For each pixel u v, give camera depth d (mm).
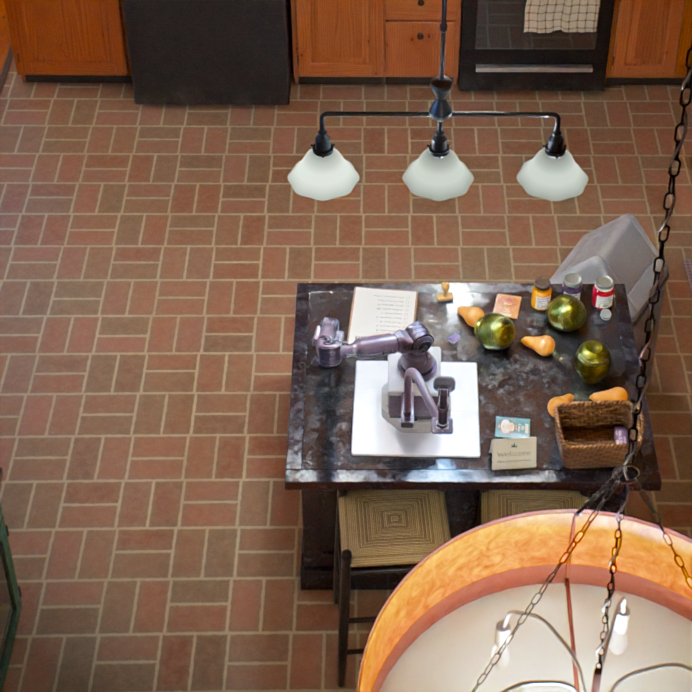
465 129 7840
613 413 5013
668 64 7956
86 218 7278
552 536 3362
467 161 7637
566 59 7888
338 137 7779
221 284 6934
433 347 5070
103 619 5585
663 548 3314
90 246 7126
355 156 7661
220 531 5881
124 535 5866
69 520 5921
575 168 4787
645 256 5993
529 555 3393
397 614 3207
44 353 6597
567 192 4760
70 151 7671
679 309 6836
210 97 7880
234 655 5472
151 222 7260
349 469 4912
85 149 7684
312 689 5371
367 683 3123
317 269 7016
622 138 7793
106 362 6558
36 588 5687
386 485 4884
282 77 7805
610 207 7373
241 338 6672
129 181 7493
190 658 5463
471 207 7364
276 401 6391
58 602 5640
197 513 5946
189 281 6948
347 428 5043
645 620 3396
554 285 5579
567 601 3394
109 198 7393
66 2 7703
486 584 3418
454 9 7736
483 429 5044
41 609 5618
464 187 4779
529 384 5201
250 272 6997
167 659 5460
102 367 6535
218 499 5998
